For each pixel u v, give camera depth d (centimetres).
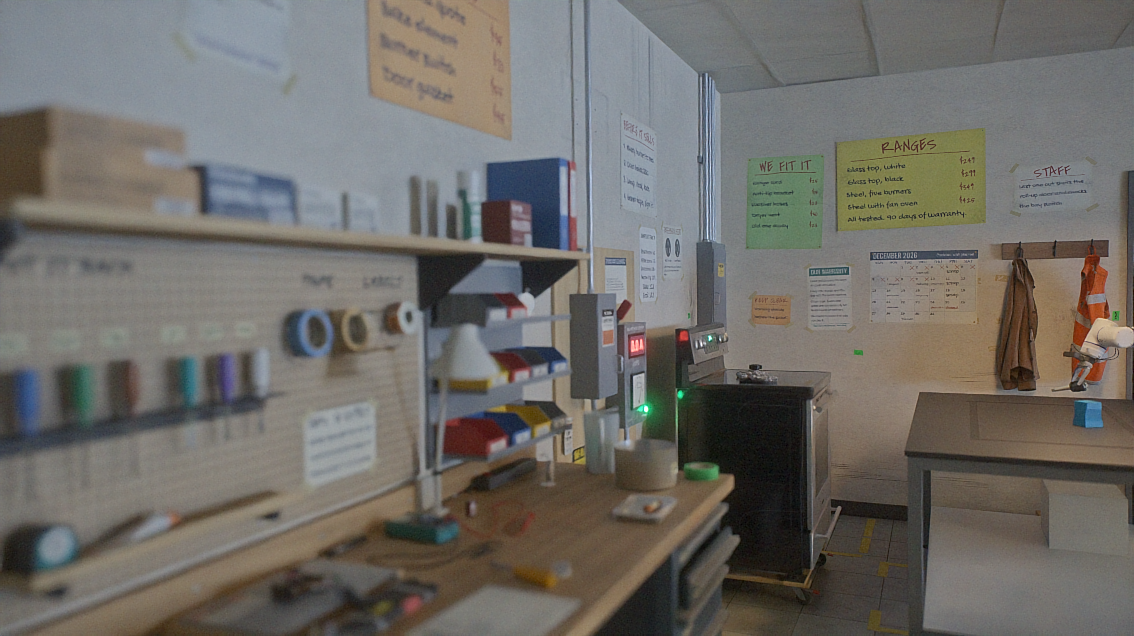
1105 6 414.3
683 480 268.2
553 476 265.8
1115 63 488.1
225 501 171.6
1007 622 320.1
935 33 450.7
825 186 552.8
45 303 137.4
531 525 219.3
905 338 537.2
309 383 194.3
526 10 302.8
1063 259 501.6
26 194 116.2
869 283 544.4
